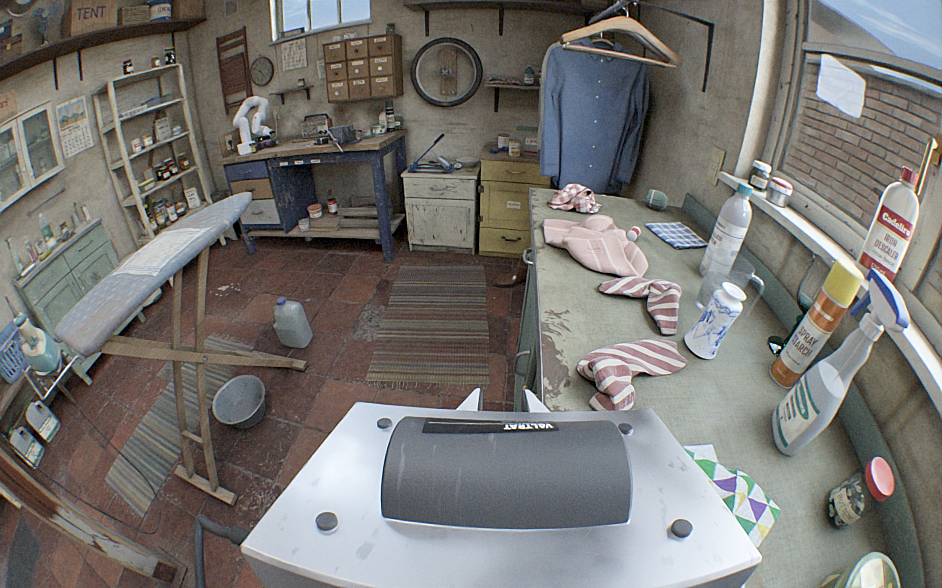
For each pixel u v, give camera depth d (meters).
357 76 1.942
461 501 0.074
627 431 0.111
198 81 2.062
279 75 2.082
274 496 1.016
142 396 1.260
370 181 2.624
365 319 1.887
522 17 1.740
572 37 0.870
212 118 2.305
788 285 0.537
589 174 1.487
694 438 0.354
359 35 1.892
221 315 1.865
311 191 2.622
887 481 0.142
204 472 1.026
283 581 0.055
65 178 1.052
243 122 1.909
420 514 0.073
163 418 1.184
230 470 1.065
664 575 0.050
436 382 1.535
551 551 0.064
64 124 0.896
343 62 1.880
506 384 1.536
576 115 1.318
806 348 0.352
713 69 0.752
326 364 1.596
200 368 0.946
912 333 0.204
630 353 0.468
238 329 1.767
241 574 0.733
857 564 0.106
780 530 0.224
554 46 1.226
